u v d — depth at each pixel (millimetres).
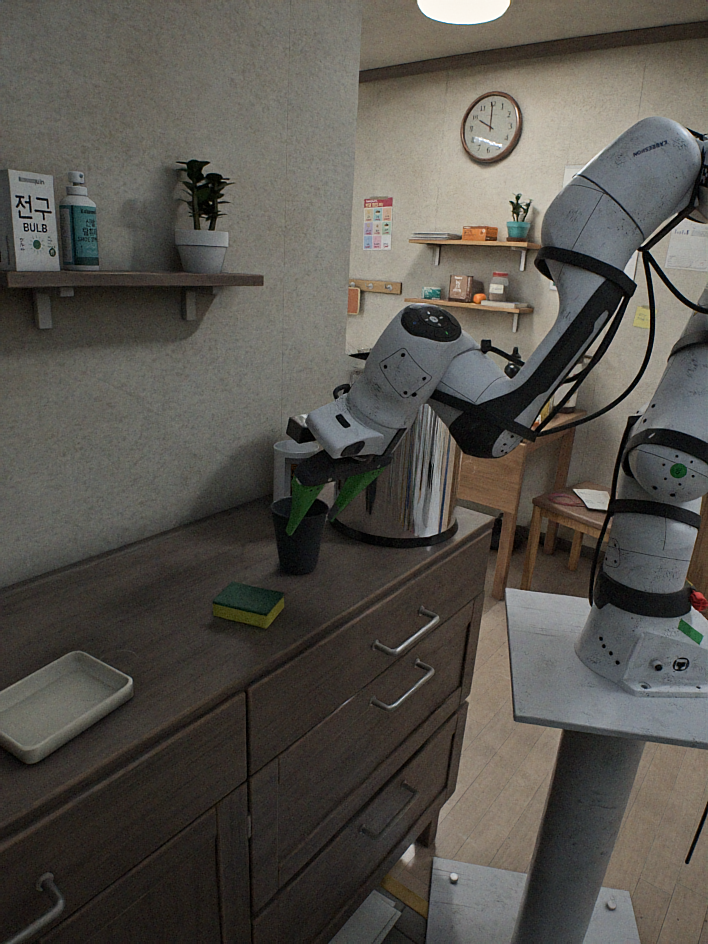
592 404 2809
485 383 706
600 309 658
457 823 1500
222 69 917
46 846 515
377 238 3322
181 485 1058
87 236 754
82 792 540
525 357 2960
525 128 2705
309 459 774
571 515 2369
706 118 2270
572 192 659
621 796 917
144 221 882
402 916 1264
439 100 2923
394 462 988
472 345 736
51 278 703
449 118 2914
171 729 617
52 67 727
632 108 2421
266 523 1096
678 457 678
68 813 526
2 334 764
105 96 789
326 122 1117
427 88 2946
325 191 1160
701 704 800
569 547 3030
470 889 1316
